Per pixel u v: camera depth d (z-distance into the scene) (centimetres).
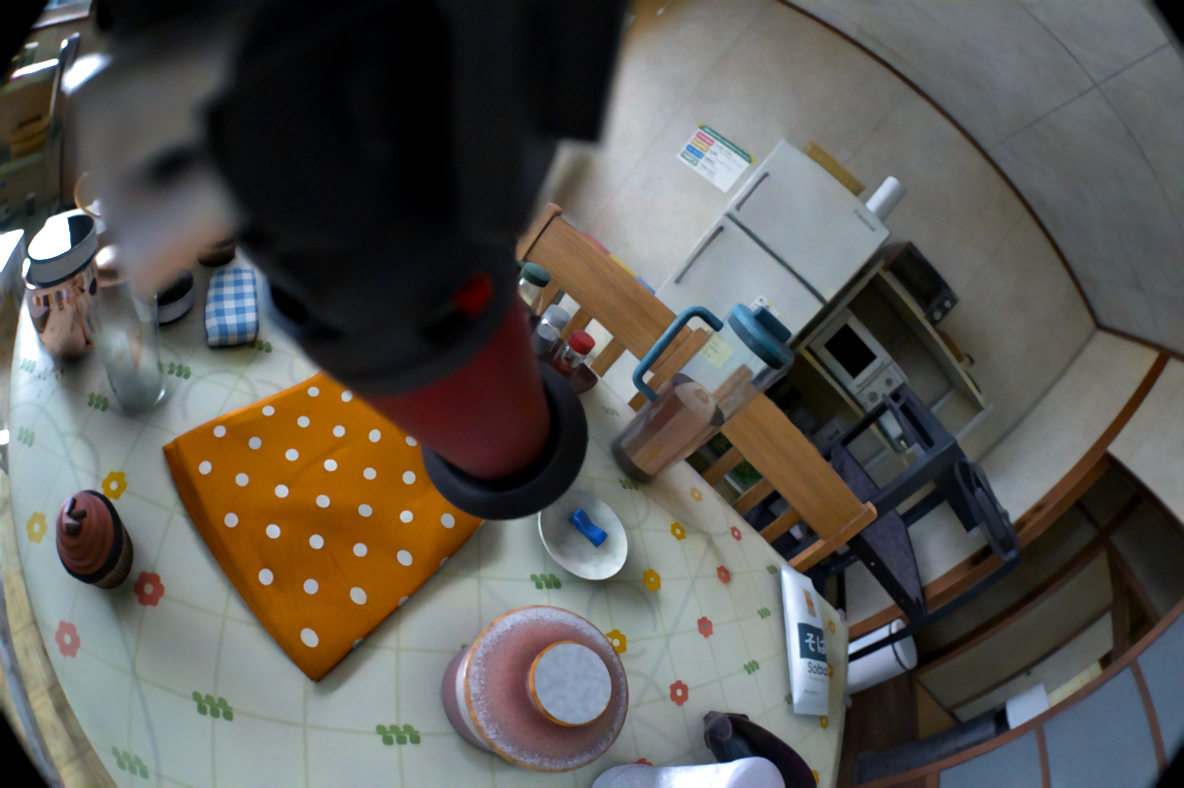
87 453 11.1
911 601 86.1
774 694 35.8
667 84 177.9
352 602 21.4
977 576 113.3
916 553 159.3
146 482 15.0
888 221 152.5
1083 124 35.1
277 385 28.6
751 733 24.6
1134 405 56.1
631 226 217.7
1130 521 71.1
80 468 10.1
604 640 22.7
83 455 10.7
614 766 22.4
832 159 119.2
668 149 192.5
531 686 16.1
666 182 199.9
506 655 18.4
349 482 27.5
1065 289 104.2
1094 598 90.5
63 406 9.9
